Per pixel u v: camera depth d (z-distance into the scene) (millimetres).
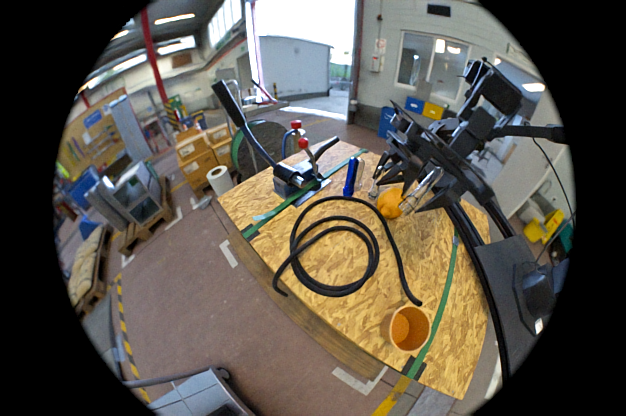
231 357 492
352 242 307
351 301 224
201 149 1164
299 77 5163
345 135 2455
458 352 118
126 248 768
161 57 3344
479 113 87
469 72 90
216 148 1264
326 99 6096
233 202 394
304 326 557
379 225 336
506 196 1114
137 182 1069
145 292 625
